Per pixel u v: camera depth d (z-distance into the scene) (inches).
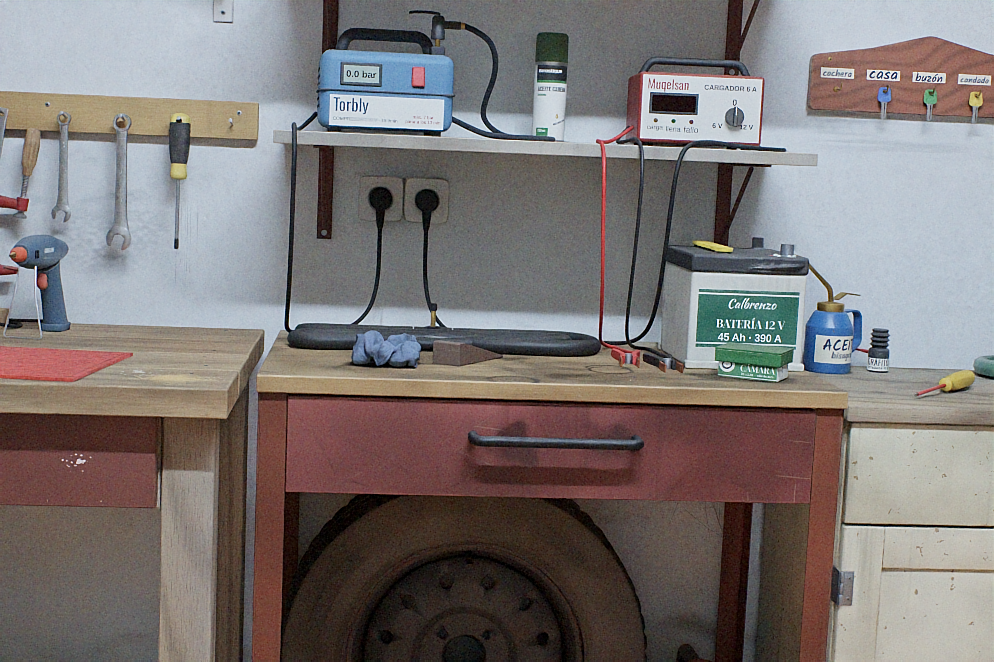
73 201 92.02
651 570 98.12
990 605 83.05
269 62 91.97
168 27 91.20
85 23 90.76
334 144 81.66
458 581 89.74
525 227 94.58
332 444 75.69
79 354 77.64
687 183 95.10
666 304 89.81
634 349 91.04
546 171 94.25
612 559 89.64
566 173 94.37
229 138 91.63
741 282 83.25
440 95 85.56
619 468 77.11
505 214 94.37
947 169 96.41
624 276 95.51
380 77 84.87
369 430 75.76
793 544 90.75
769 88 94.78
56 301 87.11
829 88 94.42
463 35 92.75
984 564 82.51
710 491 77.67
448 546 88.71
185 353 80.97
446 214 92.21
